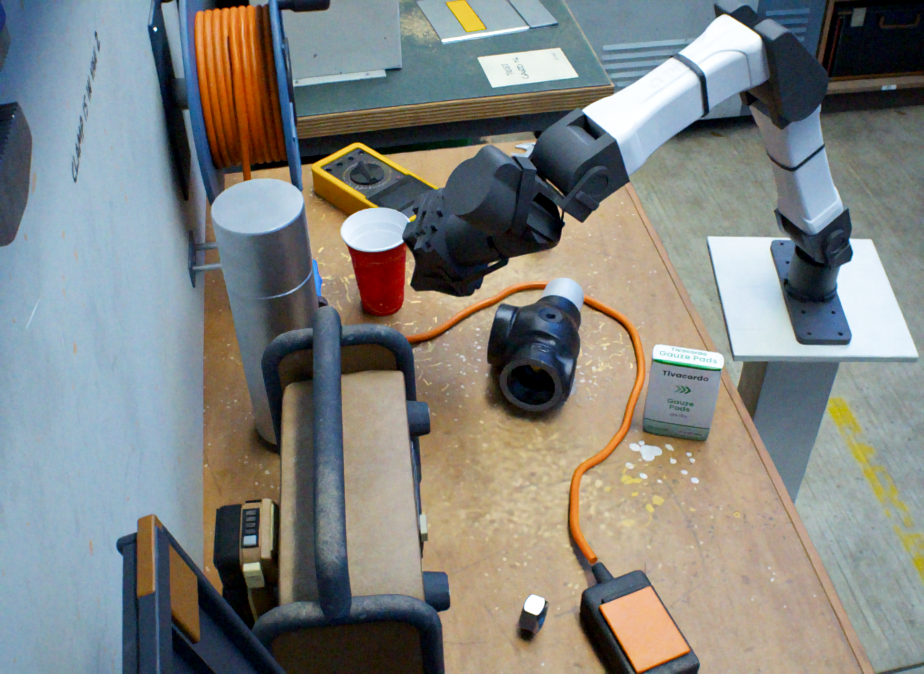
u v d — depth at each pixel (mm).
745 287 1357
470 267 1070
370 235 1219
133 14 955
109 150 776
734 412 1115
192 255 1174
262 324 952
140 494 733
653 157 3109
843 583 2003
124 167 830
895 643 1900
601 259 1309
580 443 1086
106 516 623
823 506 2145
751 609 935
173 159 1130
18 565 446
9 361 474
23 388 491
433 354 1186
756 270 1383
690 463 1064
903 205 2931
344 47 1707
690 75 980
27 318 512
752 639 912
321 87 1713
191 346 1096
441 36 1835
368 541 754
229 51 1074
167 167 1076
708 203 2936
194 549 935
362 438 827
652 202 2940
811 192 1177
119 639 608
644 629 878
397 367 915
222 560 786
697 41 1004
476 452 1078
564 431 1098
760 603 939
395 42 1718
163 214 1012
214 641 512
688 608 937
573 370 1077
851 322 1306
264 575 797
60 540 517
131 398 748
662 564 973
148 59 1023
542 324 1104
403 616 689
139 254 854
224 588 806
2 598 419
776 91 1018
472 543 994
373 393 864
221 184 1205
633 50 2922
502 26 1861
